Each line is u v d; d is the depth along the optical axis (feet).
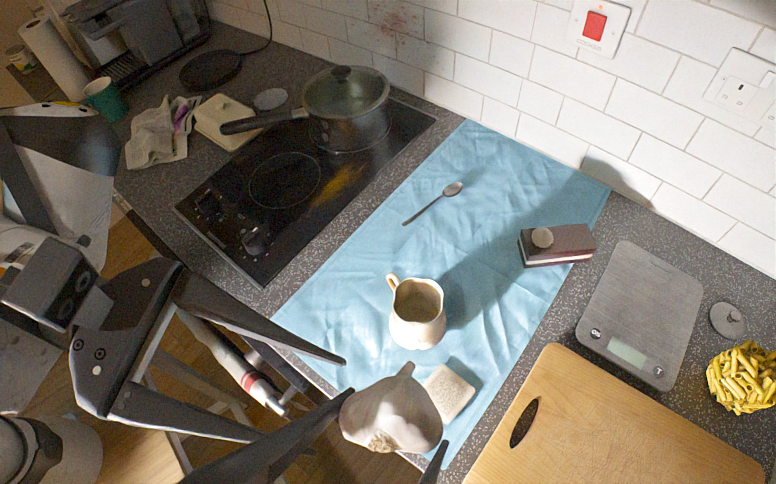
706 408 1.630
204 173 2.633
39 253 0.601
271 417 4.434
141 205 2.499
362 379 1.823
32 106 0.931
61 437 1.818
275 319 2.008
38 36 2.761
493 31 2.196
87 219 1.055
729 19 1.385
